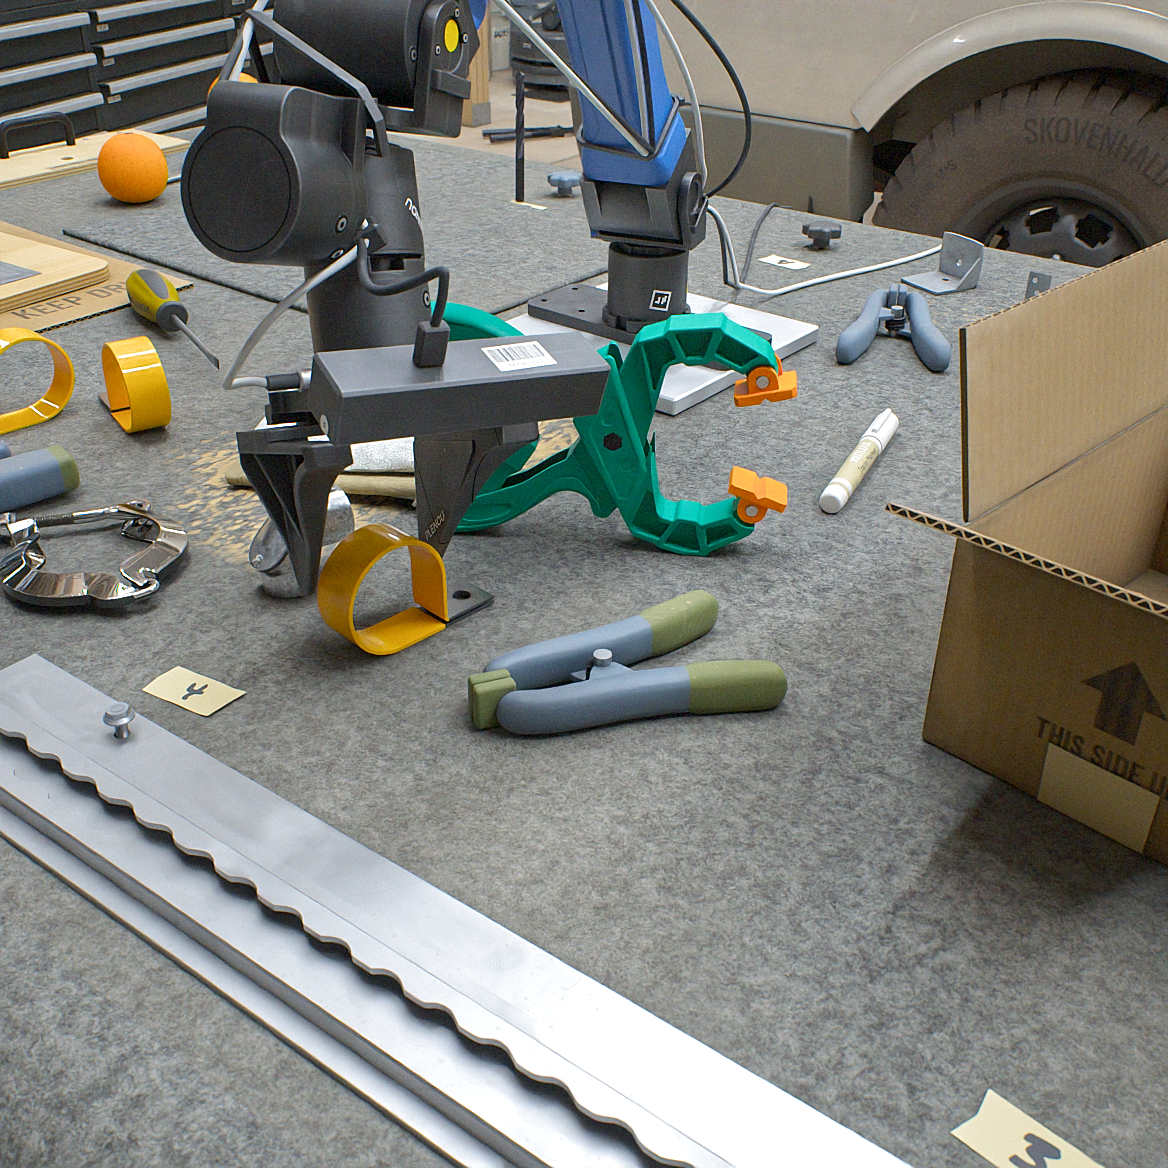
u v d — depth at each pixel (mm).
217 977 478
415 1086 432
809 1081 445
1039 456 580
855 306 1140
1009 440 559
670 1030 459
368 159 576
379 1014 450
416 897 513
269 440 594
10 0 2649
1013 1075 448
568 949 495
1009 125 2348
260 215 519
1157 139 2210
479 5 607
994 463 554
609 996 472
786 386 699
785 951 495
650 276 987
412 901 512
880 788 578
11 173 1478
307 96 521
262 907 508
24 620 690
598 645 638
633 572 739
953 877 530
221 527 780
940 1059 453
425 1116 428
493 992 473
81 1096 438
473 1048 451
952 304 1147
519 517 795
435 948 491
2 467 782
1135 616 506
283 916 504
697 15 2622
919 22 2355
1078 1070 450
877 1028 464
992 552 543
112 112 2976
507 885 524
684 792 574
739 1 2553
